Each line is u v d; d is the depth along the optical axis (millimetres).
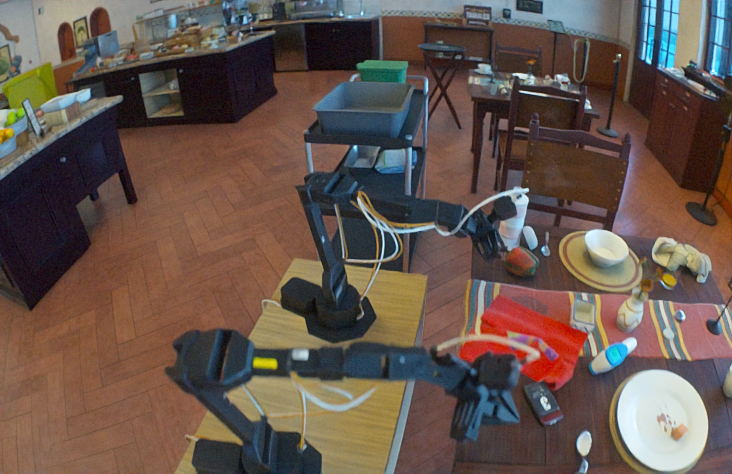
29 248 1974
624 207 2699
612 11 4994
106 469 1222
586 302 893
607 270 1035
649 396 670
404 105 1562
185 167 3536
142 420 1456
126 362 1718
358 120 1553
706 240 2288
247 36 4600
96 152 2514
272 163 3459
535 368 799
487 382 490
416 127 1655
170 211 2890
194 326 1936
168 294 2134
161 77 4812
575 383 752
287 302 1229
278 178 3216
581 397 720
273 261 2354
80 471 1183
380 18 6236
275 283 2197
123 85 4475
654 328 837
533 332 871
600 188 1461
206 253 2440
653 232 2414
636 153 3579
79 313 1985
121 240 2600
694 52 2938
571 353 811
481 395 536
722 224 2448
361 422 905
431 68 3651
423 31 6204
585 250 1118
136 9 6883
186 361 533
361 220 2394
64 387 1541
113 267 2345
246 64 4473
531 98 2076
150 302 2078
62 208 2252
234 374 514
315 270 1379
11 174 1744
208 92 4303
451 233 900
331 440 866
